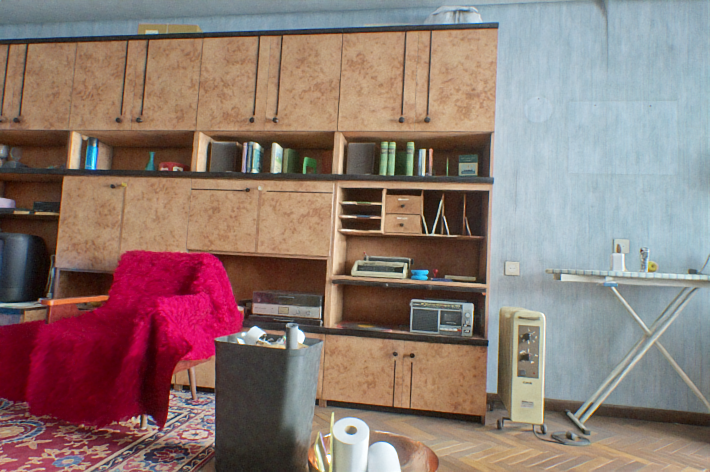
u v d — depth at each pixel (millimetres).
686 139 2717
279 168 2818
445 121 2533
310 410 1756
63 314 2219
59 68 2971
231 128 2740
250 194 2686
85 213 2854
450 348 2432
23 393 2155
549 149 2840
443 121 2535
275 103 2706
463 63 2543
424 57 2582
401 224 2651
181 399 2525
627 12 2830
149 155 3260
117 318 2388
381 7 3078
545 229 2806
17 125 2988
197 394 2634
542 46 2898
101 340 2037
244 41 2772
